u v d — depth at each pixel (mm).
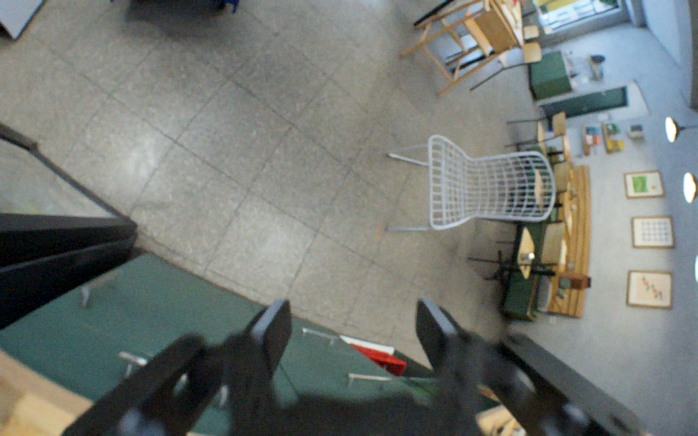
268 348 79
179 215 790
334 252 1236
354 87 1338
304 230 1138
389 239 1473
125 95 614
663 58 1943
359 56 1365
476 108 2300
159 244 733
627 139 2333
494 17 1120
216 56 850
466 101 2170
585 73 3344
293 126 1108
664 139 1833
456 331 82
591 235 2357
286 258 1076
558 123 2210
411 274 1588
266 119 1022
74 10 348
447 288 1850
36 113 344
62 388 69
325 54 1214
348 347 884
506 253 2643
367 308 1355
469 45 2383
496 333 2534
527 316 2271
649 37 2211
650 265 1613
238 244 942
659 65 2010
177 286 546
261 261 1002
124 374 153
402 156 1564
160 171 739
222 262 895
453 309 1909
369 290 1368
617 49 2826
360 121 1360
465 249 2024
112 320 225
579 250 2371
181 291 533
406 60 1641
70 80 432
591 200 2534
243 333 72
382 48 1492
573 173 2855
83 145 516
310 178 1164
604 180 2469
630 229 1960
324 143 1214
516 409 57
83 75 470
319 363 577
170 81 733
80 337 146
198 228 838
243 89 946
